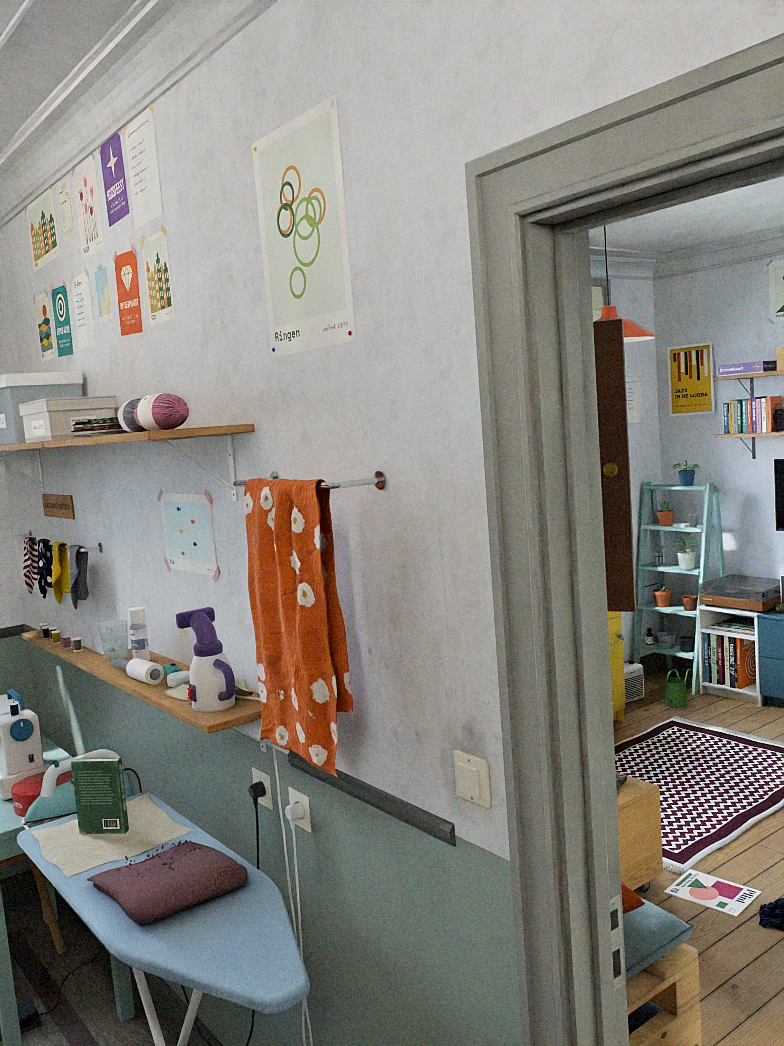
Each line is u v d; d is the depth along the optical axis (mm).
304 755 1724
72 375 2687
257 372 1905
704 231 4933
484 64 1281
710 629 5544
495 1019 1554
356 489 1673
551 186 1198
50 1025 2907
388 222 1496
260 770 2145
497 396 1327
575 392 1304
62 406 2390
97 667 2456
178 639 2432
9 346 3320
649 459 6071
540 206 1218
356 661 1751
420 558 1548
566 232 1274
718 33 999
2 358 3414
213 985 1605
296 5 1620
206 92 1918
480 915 1548
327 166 1608
